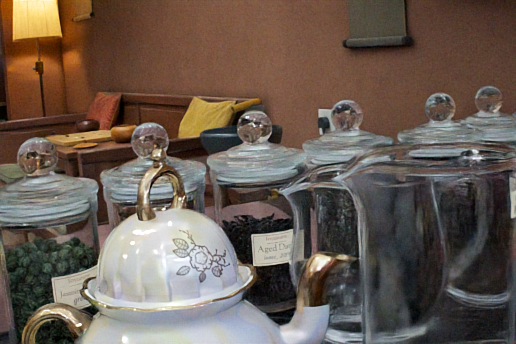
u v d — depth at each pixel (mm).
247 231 512
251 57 2910
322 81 2518
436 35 2012
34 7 4739
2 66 4775
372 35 2233
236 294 330
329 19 2430
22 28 4756
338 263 357
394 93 2204
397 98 2195
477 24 1874
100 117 4047
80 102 4994
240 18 2941
